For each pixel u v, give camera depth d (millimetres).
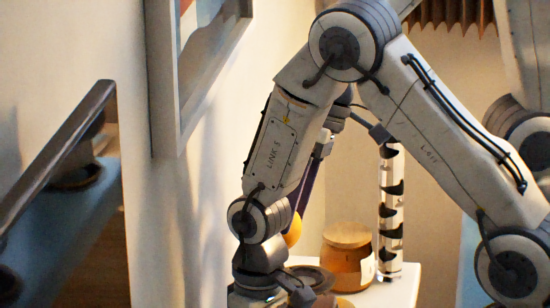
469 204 1700
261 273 1898
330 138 1957
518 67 1987
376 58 1693
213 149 1996
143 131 1624
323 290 2196
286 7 2531
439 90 1705
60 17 1311
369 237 2270
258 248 1880
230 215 1879
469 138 1694
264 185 1843
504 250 1682
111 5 1472
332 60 1707
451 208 3108
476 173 1682
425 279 3185
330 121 1938
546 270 1669
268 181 1838
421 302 3209
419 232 3143
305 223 2884
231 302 1916
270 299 1930
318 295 2218
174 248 1798
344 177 3123
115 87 1232
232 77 2099
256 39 2268
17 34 1201
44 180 1058
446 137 1692
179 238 1823
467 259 1942
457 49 2968
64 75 1333
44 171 1062
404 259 3175
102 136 1199
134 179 1597
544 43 1984
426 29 2963
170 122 1642
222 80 1880
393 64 1690
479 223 1691
